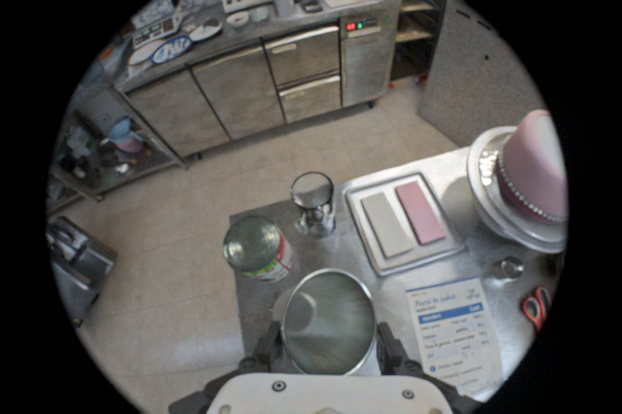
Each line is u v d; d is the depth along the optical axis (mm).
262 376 97
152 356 1245
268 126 1688
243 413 78
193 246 1533
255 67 1277
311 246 479
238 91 1384
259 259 362
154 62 1078
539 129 296
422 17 1810
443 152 1570
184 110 1393
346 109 1885
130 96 1207
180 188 1777
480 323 367
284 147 1799
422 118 1733
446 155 528
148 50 1219
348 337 183
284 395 86
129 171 1734
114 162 1689
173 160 1712
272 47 1198
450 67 1264
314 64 1347
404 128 1712
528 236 330
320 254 469
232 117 1541
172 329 1305
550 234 318
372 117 1806
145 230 1653
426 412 73
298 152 1756
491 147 406
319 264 460
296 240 490
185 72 1198
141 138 1723
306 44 1226
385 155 1628
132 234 1656
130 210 1764
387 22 1193
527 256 400
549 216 305
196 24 1280
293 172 1680
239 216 537
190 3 1363
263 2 1223
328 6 1106
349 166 1631
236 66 1242
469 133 1417
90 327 1367
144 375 1196
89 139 1888
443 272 418
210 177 1777
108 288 1485
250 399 84
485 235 434
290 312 222
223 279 1402
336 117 1861
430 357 359
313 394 86
